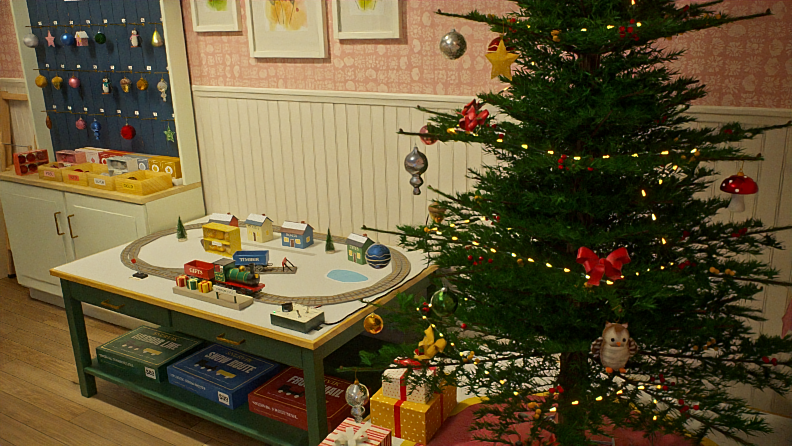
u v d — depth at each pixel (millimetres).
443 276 1485
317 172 3271
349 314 2426
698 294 1797
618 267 1417
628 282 1446
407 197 3036
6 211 4092
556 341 1643
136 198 3388
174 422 2942
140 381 2982
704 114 2300
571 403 1545
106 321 3947
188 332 2628
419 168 1605
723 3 2197
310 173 3296
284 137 3322
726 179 1391
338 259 2981
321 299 2551
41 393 3207
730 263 1604
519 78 1723
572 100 1506
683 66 2308
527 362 1806
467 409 2417
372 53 2938
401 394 2258
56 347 3654
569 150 1767
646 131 1795
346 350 3192
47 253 3966
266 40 3208
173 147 3702
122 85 3681
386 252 1843
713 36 2237
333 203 3270
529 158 1455
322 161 3237
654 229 1559
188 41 3496
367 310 2490
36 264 4064
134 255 3093
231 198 3631
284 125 3302
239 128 3466
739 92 2240
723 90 2263
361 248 2882
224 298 2550
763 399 2456
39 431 2911
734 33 2203
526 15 1629
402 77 2891
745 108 2227
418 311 2021
